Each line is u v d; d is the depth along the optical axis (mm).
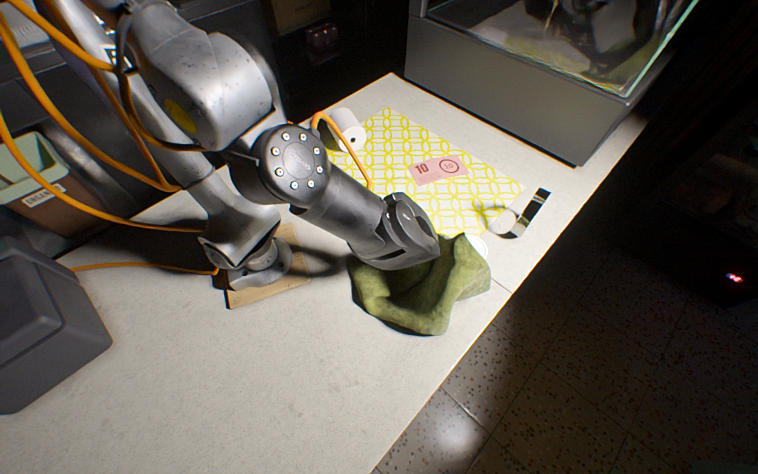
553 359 1397
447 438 1230
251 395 449
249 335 496
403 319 478
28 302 388
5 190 1236
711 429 1254
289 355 480
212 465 404
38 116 1151
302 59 1985
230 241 431
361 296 514
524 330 1468
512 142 756
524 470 1176
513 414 1277
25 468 401
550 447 1216
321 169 269
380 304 517
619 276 1628
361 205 313
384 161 714
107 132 1332
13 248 439
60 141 1678
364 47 2101
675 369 1380
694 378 1359
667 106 1652
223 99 212
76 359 445
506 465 1184
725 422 1268
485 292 540
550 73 617
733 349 1428
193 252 579
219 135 222
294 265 556
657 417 1275
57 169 1317
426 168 696
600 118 603
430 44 763
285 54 2017
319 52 2011
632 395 1319
